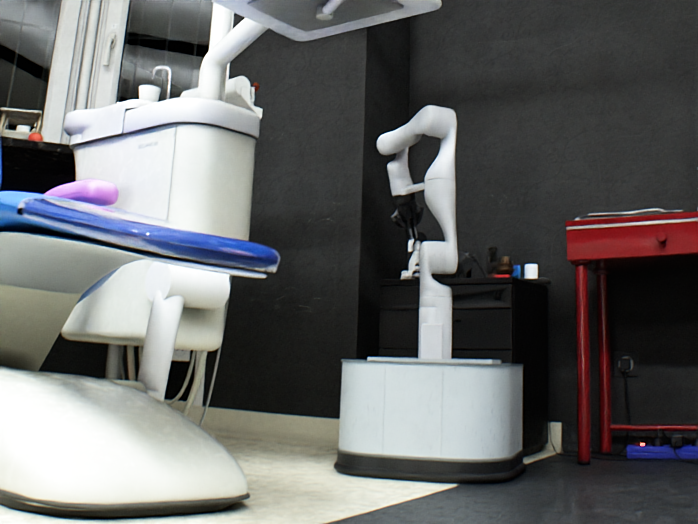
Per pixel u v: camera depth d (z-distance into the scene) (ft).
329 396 9.450
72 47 13.456
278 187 10.786
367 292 9.950
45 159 11.236
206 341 7.585
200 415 10.129
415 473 6.735
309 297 10.030
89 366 11.259
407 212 9.561
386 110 11.145
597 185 10.176
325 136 10.723
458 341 8.866
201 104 7.910
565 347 9.656
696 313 9.082
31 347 6.990
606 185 10.122
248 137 8.180
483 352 8.694
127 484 4.558
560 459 8.437
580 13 11.075
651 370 9.091
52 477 4.404
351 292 9.798
